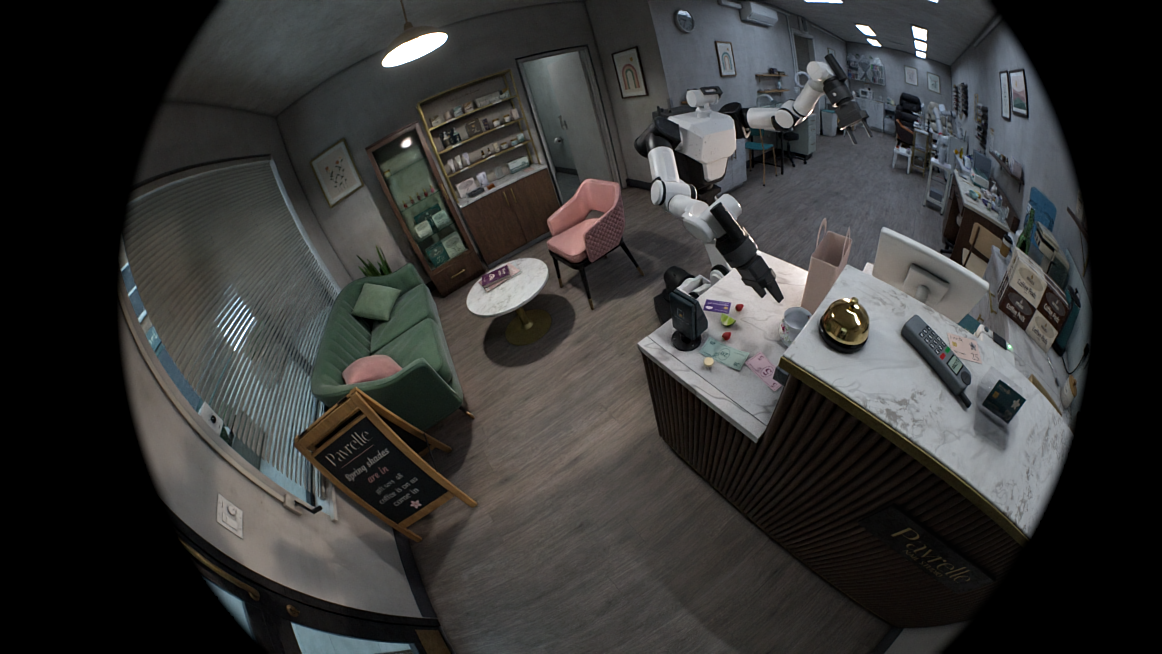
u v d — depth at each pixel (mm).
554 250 2211
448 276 2864
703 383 755
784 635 498
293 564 315
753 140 3762
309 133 1640
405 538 1088
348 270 2478
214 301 528
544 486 1322
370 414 933
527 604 844
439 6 1450
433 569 971
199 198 404
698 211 766
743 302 938
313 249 1855
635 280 2437
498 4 1927
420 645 489
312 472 866
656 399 1084
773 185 3317
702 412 803
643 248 2780
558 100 3876
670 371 820
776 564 780
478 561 1023
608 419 1559
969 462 135
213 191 530
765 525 831
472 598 858
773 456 601
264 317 1028
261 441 577
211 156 438
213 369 424
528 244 3349
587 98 3394
